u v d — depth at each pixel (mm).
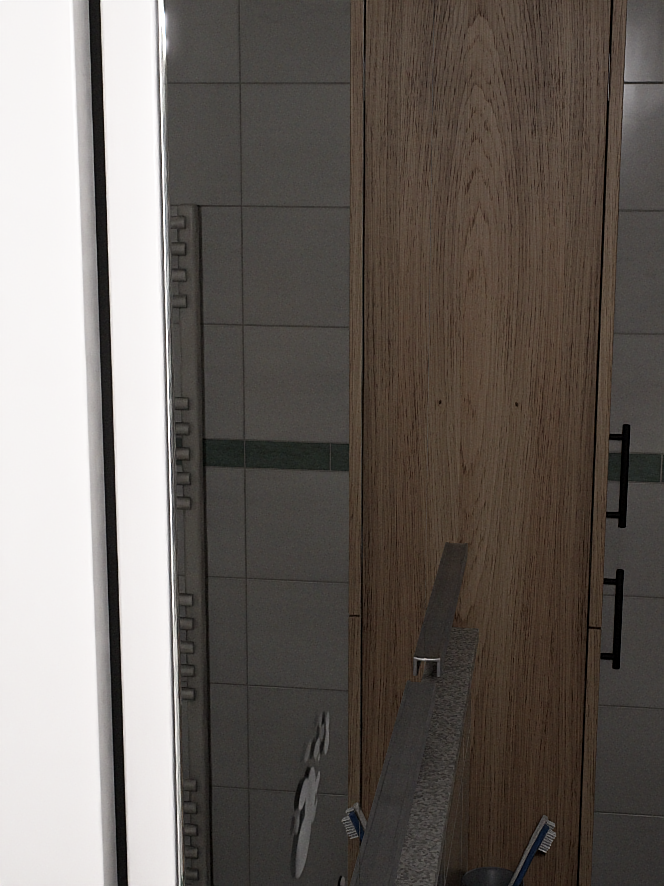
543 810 2224
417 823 1541
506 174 2037
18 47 430
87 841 481
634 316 2561
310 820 737
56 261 442
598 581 2140
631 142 2501
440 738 1743
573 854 2232
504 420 2109
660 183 2508
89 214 447
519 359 2088
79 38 433
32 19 428
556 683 2180
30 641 469
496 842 2246
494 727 2208
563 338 2073
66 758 476
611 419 2604
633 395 2589
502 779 2223
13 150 437
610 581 2537
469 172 2044
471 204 2052
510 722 2203
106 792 484
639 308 2557
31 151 436
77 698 471
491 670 2190
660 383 2578
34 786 480
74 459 454
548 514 2128
